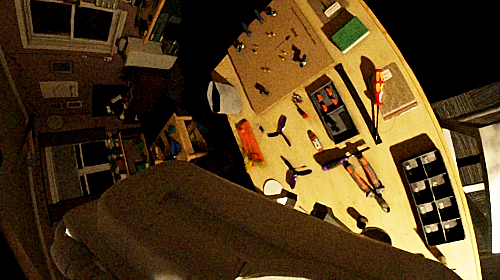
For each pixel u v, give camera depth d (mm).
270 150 737
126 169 3188
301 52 571
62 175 2674
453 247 337
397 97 418
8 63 1528
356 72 482
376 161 477
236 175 2165
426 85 880
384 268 67
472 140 734
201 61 2346
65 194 2607
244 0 1726
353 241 84
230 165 2211
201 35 2151
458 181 332
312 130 606
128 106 3170
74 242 51
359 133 492
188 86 2632
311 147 616
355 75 486
